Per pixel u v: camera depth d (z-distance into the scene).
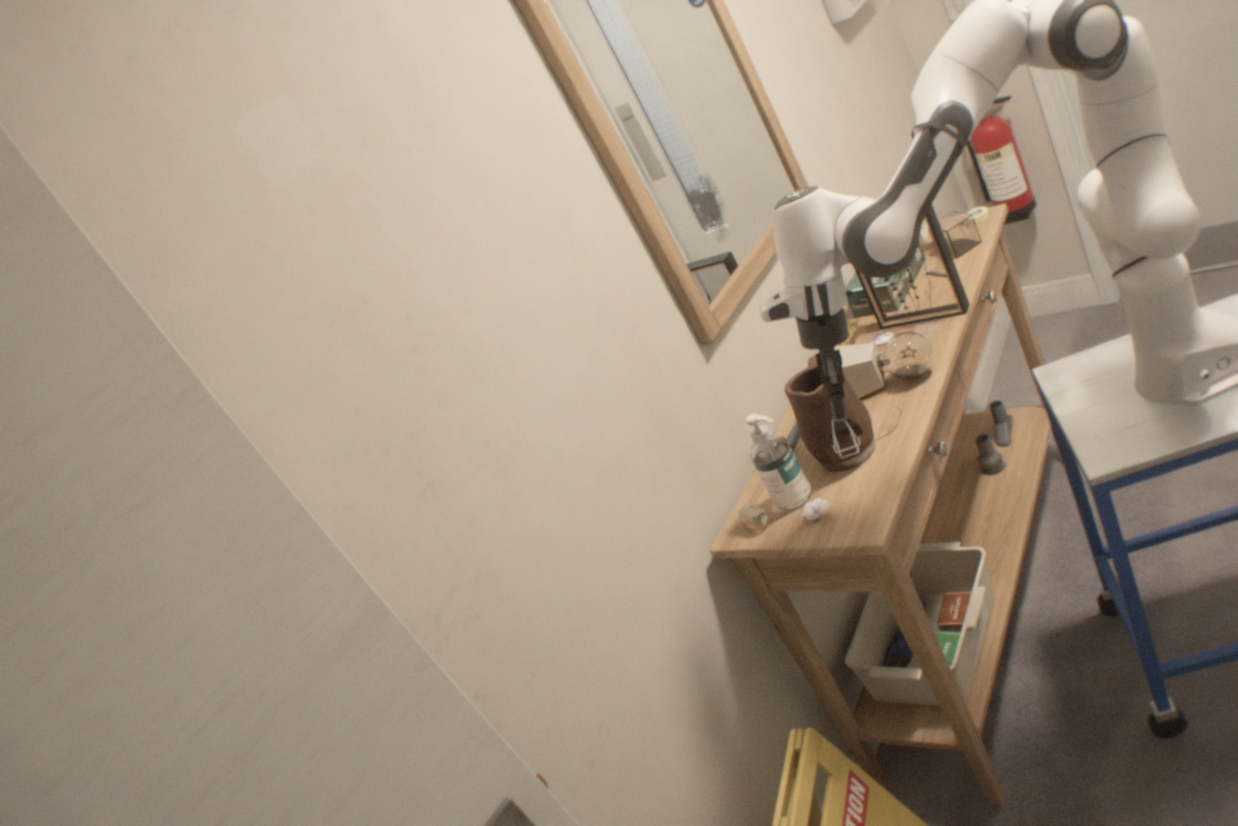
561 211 1.434
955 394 1.789
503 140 1.352
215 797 0.735
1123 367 1.582
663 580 1.521
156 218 0.930
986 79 1.175
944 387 1.674
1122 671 1.868
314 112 1.098
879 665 1.943
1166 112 2.627
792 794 1.419
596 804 1.333
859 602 2.066
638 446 1.513
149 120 0.934
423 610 1.139
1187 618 1.889
